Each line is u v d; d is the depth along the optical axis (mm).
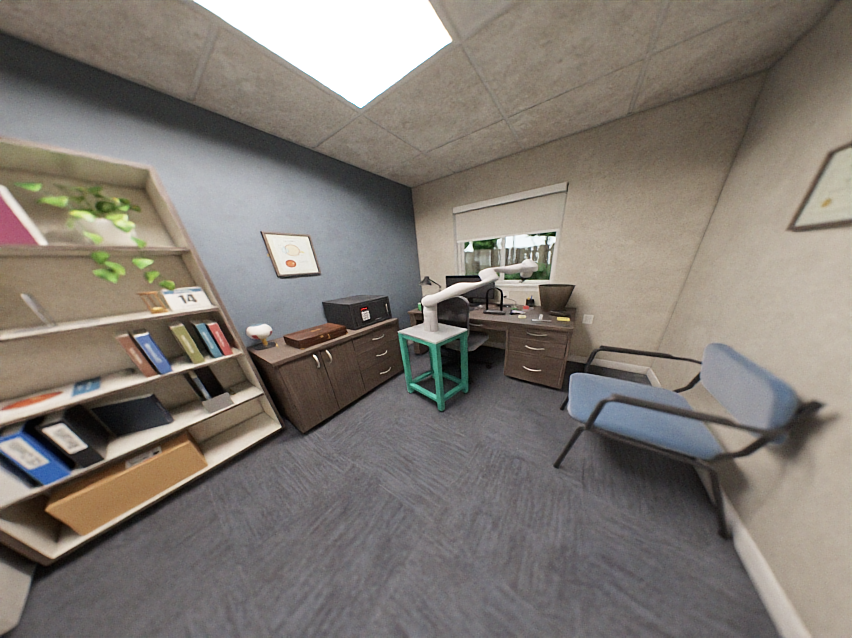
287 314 1536
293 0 669
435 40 816
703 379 926
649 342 1702
